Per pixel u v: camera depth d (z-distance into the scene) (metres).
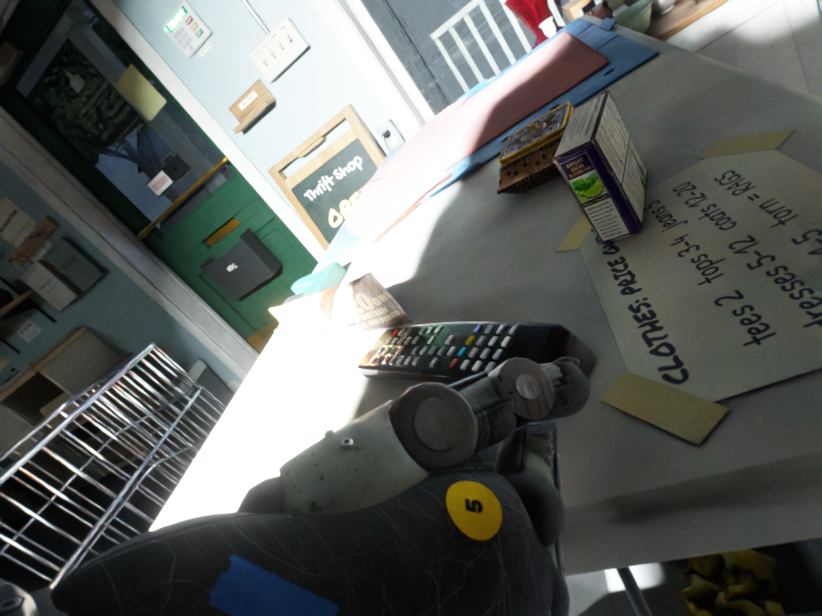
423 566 0.089
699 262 0.252
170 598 0.076
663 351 0.222
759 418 0.173
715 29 1.138
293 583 0.081
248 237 2.406
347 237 0.833
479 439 0.121
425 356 0.313
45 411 2.868
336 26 1.693
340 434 0.109
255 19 1.718
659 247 0.282
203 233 2.513
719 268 0.240
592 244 0.330
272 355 0.600
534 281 0.342
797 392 0.172
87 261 2.511
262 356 0.624
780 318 0.198
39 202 2.396
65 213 2.389
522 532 0.100
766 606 0.664
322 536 0.088
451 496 0.099
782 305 0.202
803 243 0.219
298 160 2.024
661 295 0.251
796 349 0.183
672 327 0.230
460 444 0.113
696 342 0.215
